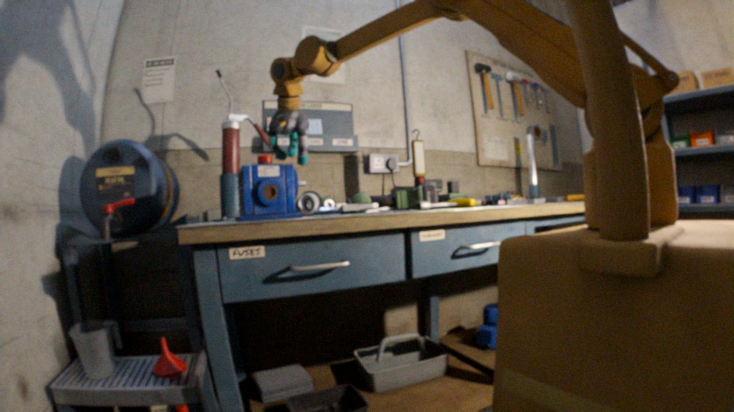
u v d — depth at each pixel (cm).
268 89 129.6
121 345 86.5
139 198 74.7
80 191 66.2
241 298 63.4
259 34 126.6
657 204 30.5
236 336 115.8
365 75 148.7
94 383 53.5
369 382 111.7
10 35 31.4
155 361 72.7
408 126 156.3
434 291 154.1
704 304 17.4
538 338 34.6
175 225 81.4
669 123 153.9
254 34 125.6
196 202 118.1
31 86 46.0
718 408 14.1
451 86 170.5
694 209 120.8
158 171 79.0
